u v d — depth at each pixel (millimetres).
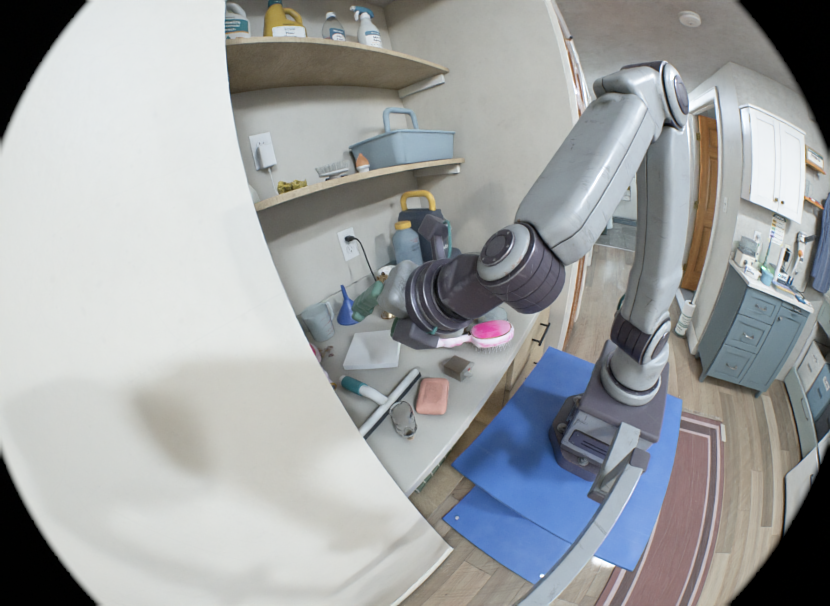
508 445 485
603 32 579
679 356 1182
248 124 507
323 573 133
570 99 532
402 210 968
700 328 1075
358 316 316
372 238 977
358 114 768
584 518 279
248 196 68
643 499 247
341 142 759
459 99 746
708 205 1226
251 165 561
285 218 693
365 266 983
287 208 689
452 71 688
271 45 293
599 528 115
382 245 1025
